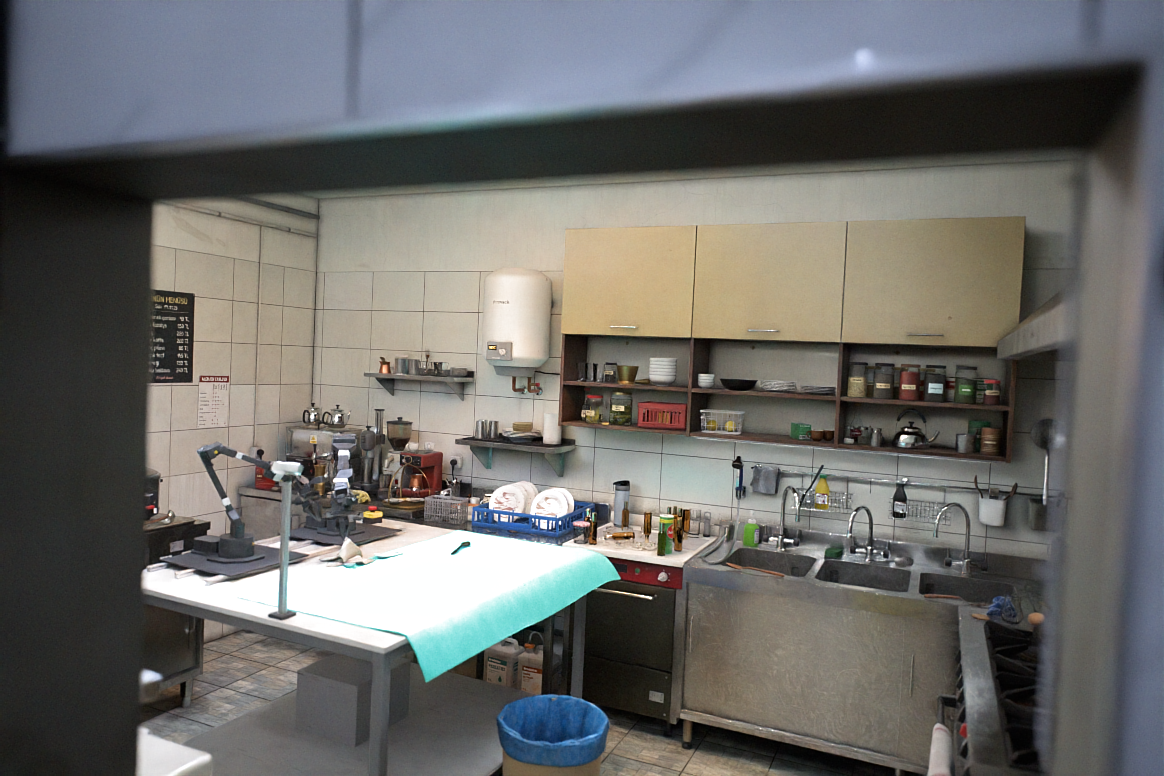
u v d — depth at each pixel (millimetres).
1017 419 3723
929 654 3254
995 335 3463
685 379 4364
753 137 569
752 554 4068
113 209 905
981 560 3753
